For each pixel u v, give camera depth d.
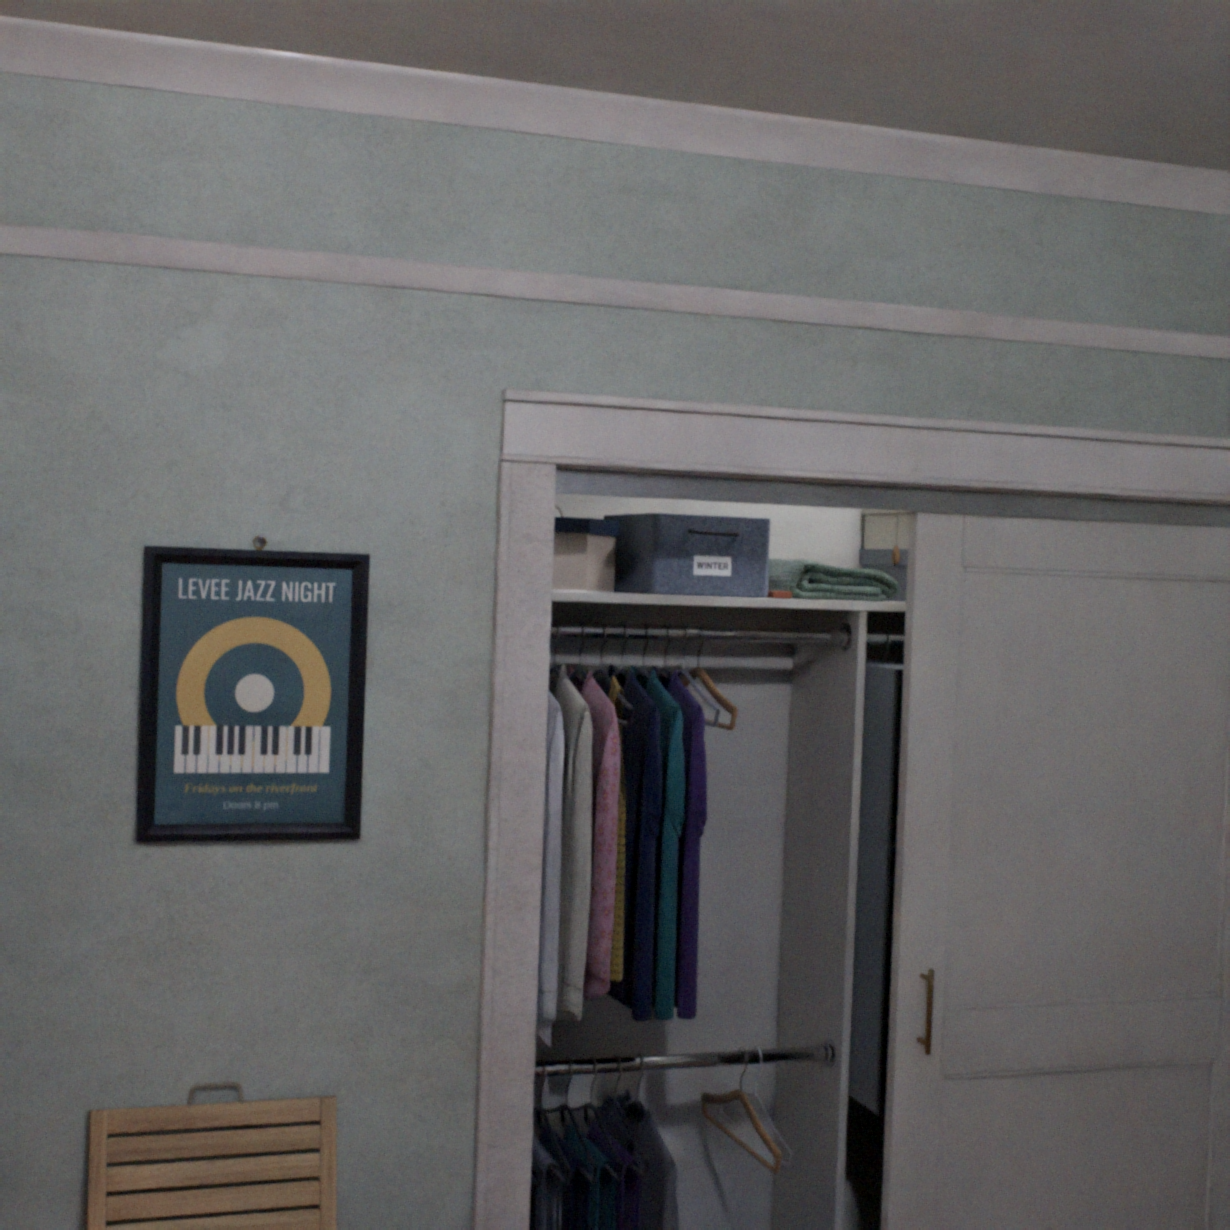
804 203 3.399
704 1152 4.202
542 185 3.234
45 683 2.989
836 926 3.948
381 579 3.164
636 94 3.211
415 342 3.169
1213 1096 3.811
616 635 3.759
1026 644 3.638
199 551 3.043
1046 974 3.679
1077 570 3.658
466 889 3.232
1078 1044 3.696
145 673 3.022
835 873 3.960
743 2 2.672
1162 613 3.739
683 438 3.318
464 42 2.929
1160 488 3.652
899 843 3.567
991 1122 3.649
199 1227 3.046
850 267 3.434
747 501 3.413
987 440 3.521
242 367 3.075
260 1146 3.097
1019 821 3.646
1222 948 3.808
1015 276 3.549
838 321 3.416
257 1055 3.122
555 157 3.240
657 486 3.354
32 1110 3.005
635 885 3.664
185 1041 3.082
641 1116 3.826
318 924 3.148
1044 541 3.631
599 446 3.266
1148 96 3.100
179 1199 3.042
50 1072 3.012
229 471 3.073
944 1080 3.611
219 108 3.048
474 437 3.209
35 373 2.967
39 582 2.980
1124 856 3.729
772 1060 3.904
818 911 4.037
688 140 3.303
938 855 3.577
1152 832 3.749
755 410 3.342
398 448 3.166
